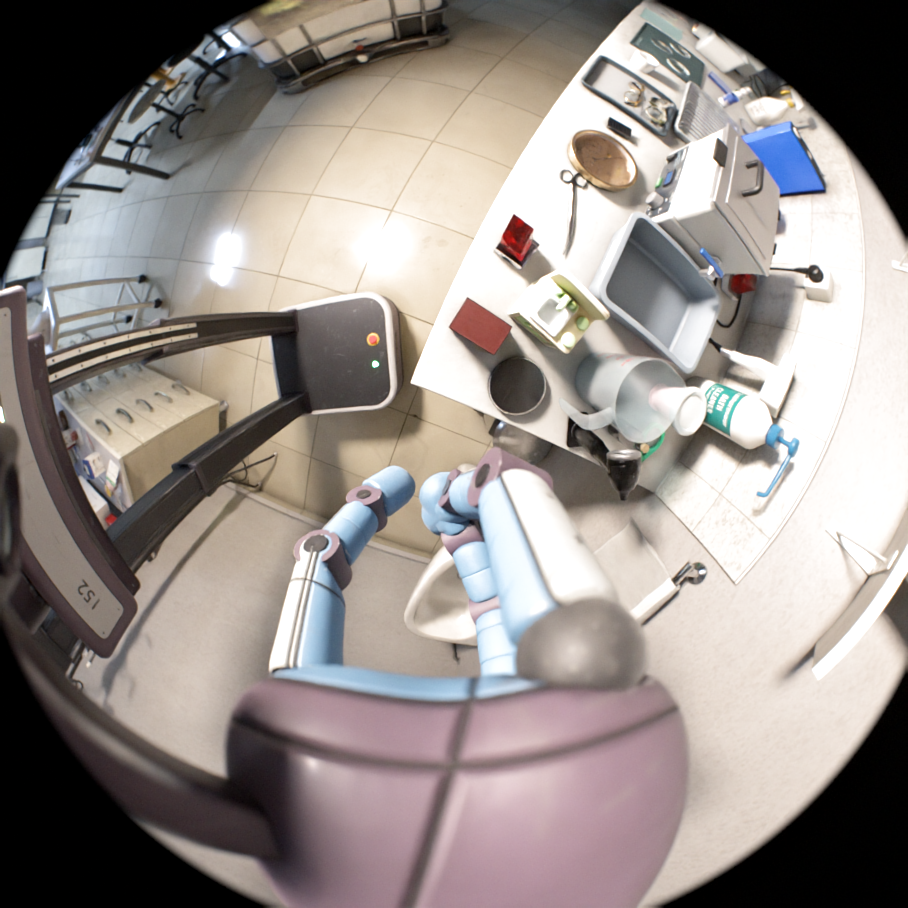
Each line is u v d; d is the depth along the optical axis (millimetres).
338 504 1587
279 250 916
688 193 177
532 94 541
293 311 857
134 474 593
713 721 178
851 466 122
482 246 335
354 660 959
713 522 383
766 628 195
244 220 787
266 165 643
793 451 208
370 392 1046
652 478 540
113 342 185
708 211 160
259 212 787
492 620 89
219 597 839
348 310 894
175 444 852
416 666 1059
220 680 547
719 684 217
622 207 291
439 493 107
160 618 551
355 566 1437
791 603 172
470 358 415
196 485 450
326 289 1048
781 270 213
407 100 562
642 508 593
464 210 922
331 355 966
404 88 508
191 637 601
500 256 343
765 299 299
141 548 262
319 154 683
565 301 278
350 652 985
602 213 301
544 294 290
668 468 531
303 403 1007
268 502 1459
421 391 1309
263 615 911
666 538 492
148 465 679
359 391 1041
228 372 1164
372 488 116
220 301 975
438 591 948
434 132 694
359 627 1122
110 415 556
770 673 143
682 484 488
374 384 1033
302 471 1473
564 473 995
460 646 1201
